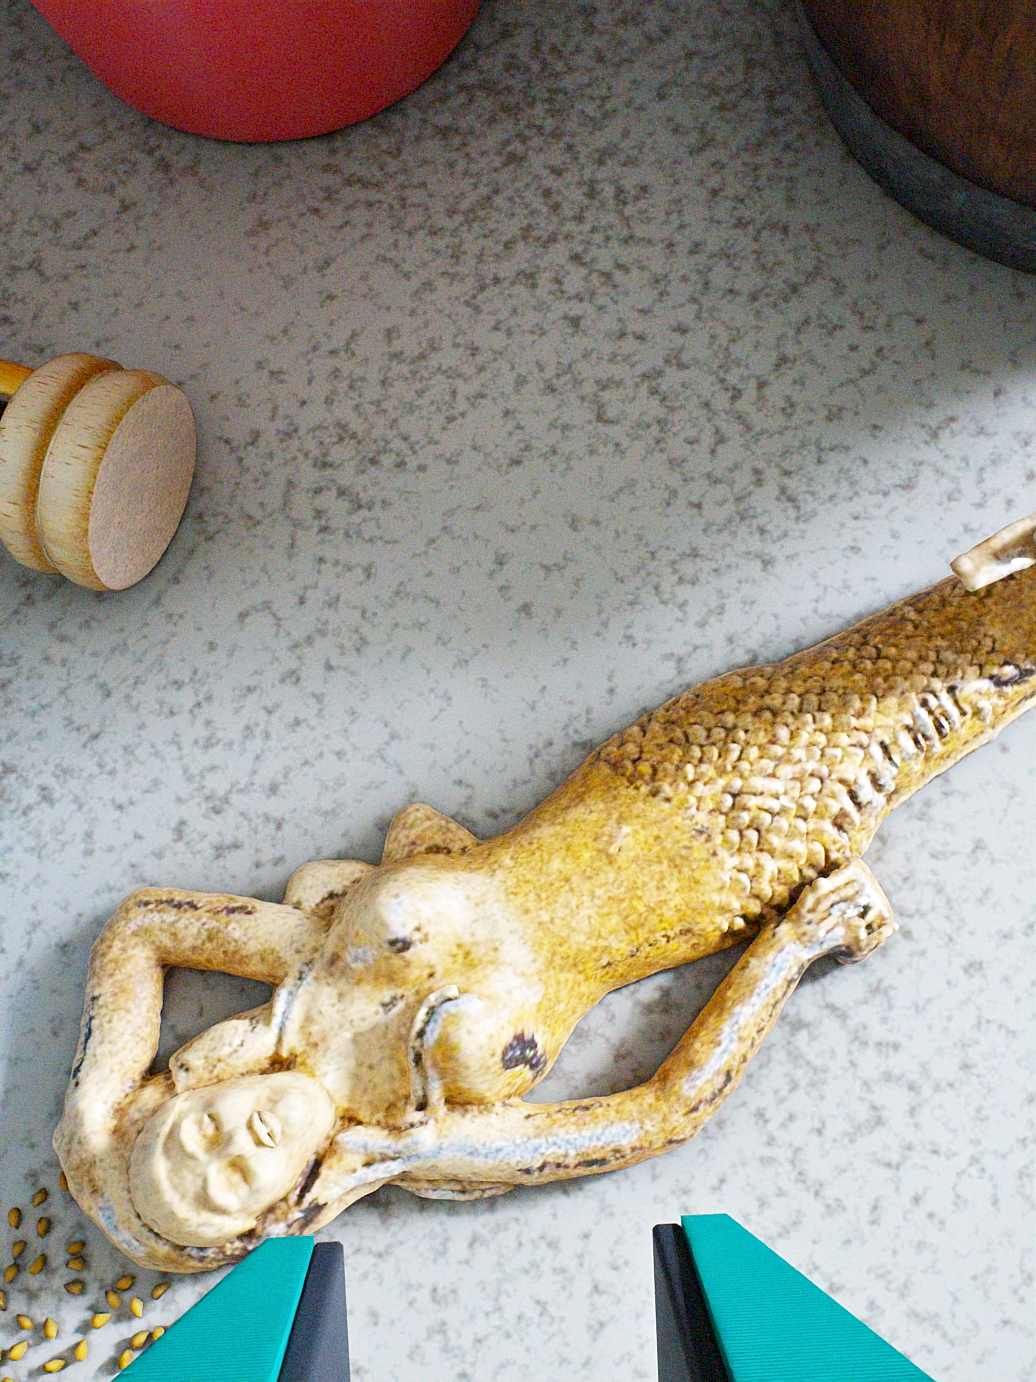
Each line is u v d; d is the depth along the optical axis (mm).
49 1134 217
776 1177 208
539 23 264
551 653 232
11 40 271
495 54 262
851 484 236
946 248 246
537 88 260
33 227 260
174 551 240
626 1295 205
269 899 224
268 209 257
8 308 256
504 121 259
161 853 227
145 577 239
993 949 214
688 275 248
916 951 215
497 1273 207
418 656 233
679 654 230
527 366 245
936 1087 210
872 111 226
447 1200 211
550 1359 204
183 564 239
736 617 231
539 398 244
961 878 218
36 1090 219
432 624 234
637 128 256
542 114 258
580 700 229
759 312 245
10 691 236
